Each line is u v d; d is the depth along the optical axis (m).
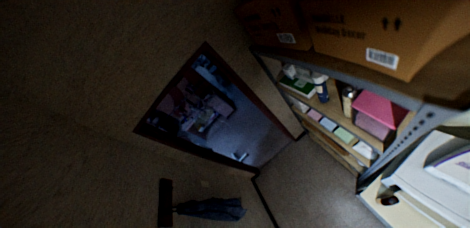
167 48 0.736
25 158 0.409
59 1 0.420
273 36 0.571
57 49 0.493
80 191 0.482
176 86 3.032
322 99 0.706
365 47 0.254
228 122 3.466
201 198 1.076
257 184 2.035
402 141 0.284
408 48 0.168
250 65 1.010
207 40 0.800
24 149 0.422
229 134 3.177
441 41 0.159
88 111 0.710
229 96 4.173
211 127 3.885
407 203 0.494
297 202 1.534
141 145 0.996
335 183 1.379
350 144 0.830
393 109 0.348
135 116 0.861
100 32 0.556
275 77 1.168
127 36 0.623
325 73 0.403
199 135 3.589
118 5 0.534
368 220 0.969
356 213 1.075
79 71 0.591
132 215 0.598
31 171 0.399
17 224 0.327
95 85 0.664
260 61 0.939
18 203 0.346
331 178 1.437
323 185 1.453
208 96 3.204
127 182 0.722
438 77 0.175
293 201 1.571
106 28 0.560
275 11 0.424
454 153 0.357
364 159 0.724
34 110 0.525
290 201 1.594
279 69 1.139
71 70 0.568
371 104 0.409
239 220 1.170
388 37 0.189
